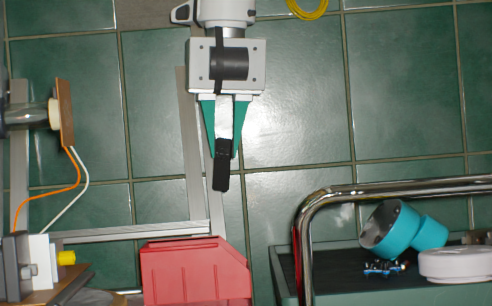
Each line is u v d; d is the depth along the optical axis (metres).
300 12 1.841
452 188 1.219
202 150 1.874
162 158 1.875
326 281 1.474
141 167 1.875
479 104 1.868
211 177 1.728
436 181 1.220
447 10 1.865
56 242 1.088
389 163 1.873
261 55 1.559
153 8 1.871
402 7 1.867
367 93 1.869
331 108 1.871
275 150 1.873
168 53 1.870
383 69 1.868
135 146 1.875
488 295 1.260
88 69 1.872
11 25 1.871
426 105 1.869
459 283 1.267
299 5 1.867
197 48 1.546
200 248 1.273
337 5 1.866
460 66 1.868
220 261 1.273
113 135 1.875
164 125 1.873
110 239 1.705
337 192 1.220
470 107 1.869
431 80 1.868
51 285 1.037
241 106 1.580
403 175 1.873
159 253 1.273
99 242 1.879
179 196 1.876
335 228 1.876
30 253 1.036
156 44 1.870
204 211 1.791
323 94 1.870
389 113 1.870
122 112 1.874
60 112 1.052
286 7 1.867
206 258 1.273
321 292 1.379
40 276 1.036
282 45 1.869
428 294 1.261
